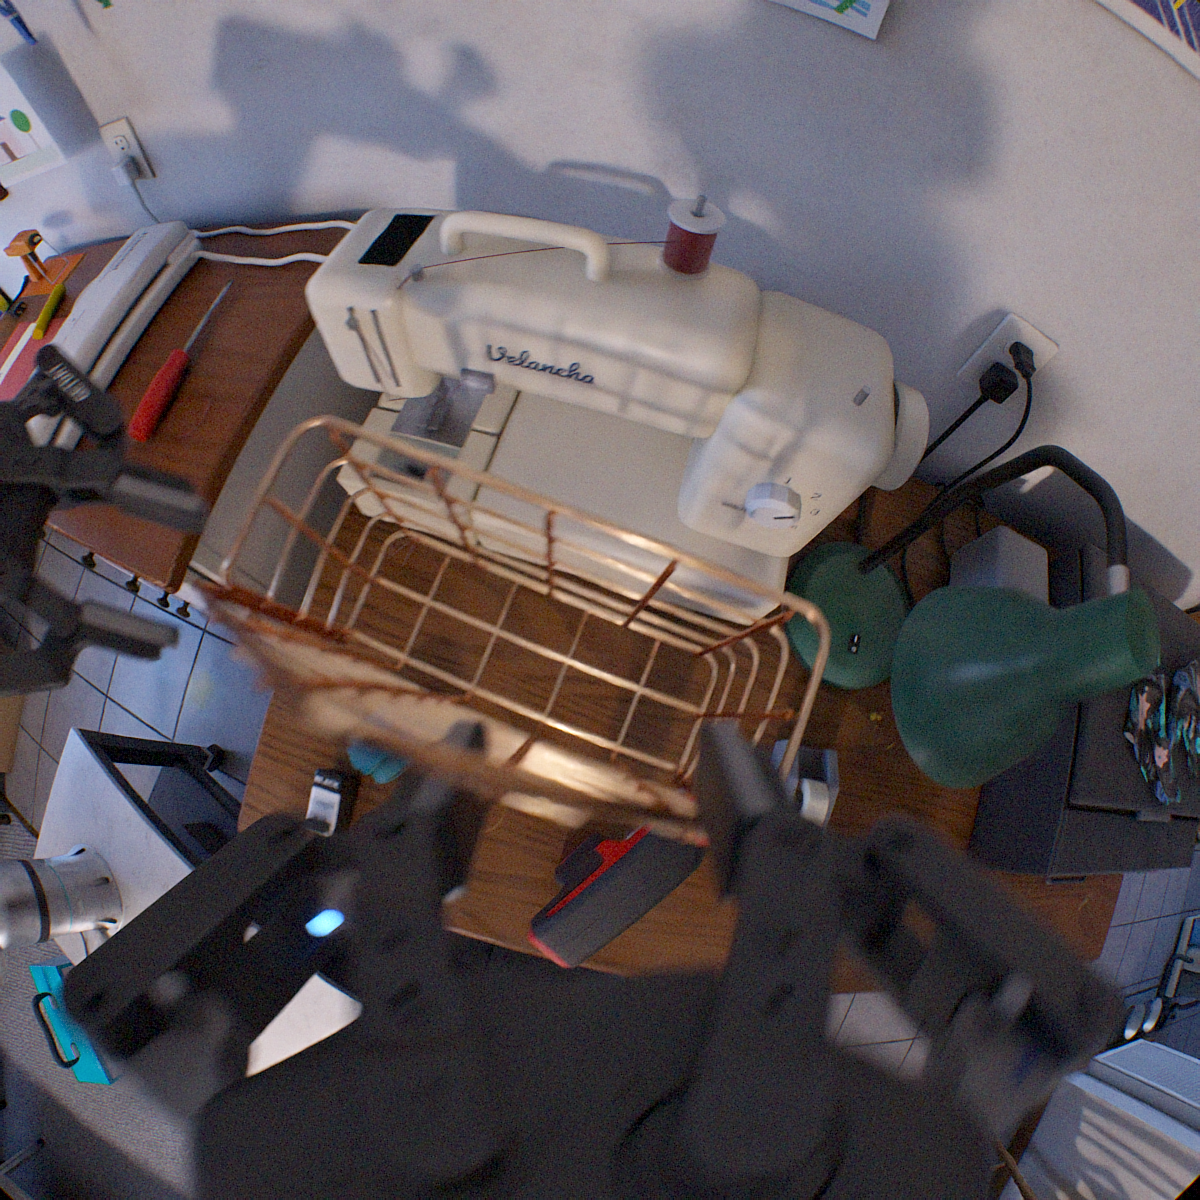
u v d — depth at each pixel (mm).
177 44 212
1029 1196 499
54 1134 543
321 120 349
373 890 61
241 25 213
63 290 433
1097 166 180
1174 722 334
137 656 137
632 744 502
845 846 82
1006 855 414
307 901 74
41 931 342
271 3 199
